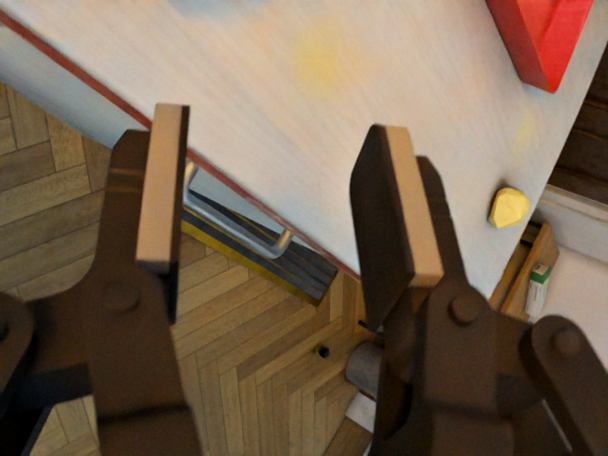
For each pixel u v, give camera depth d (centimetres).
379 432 9.8
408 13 30.9
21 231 111.9
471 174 42.9
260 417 195.3
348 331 217.0
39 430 8.9
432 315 9.0
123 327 7.9
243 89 24.6
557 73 42.9
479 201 45.6
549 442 10.2
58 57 20.0
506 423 7.7
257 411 192.8
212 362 167.8
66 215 118.4
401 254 9.8
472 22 36.0
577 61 52.5
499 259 53.4
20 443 8.4
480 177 44.3
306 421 218.5
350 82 29.4
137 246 8.8
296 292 184.9
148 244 8.9
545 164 54.4
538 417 10.4
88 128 77.7
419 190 10.7
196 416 170.9
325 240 32.5
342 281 202.1
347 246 34.2
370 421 231.5
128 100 21.1
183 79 22.2
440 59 34.7
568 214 185.4
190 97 22.8
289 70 26.1
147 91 21.3
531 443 10.1
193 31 21.7
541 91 47.9
